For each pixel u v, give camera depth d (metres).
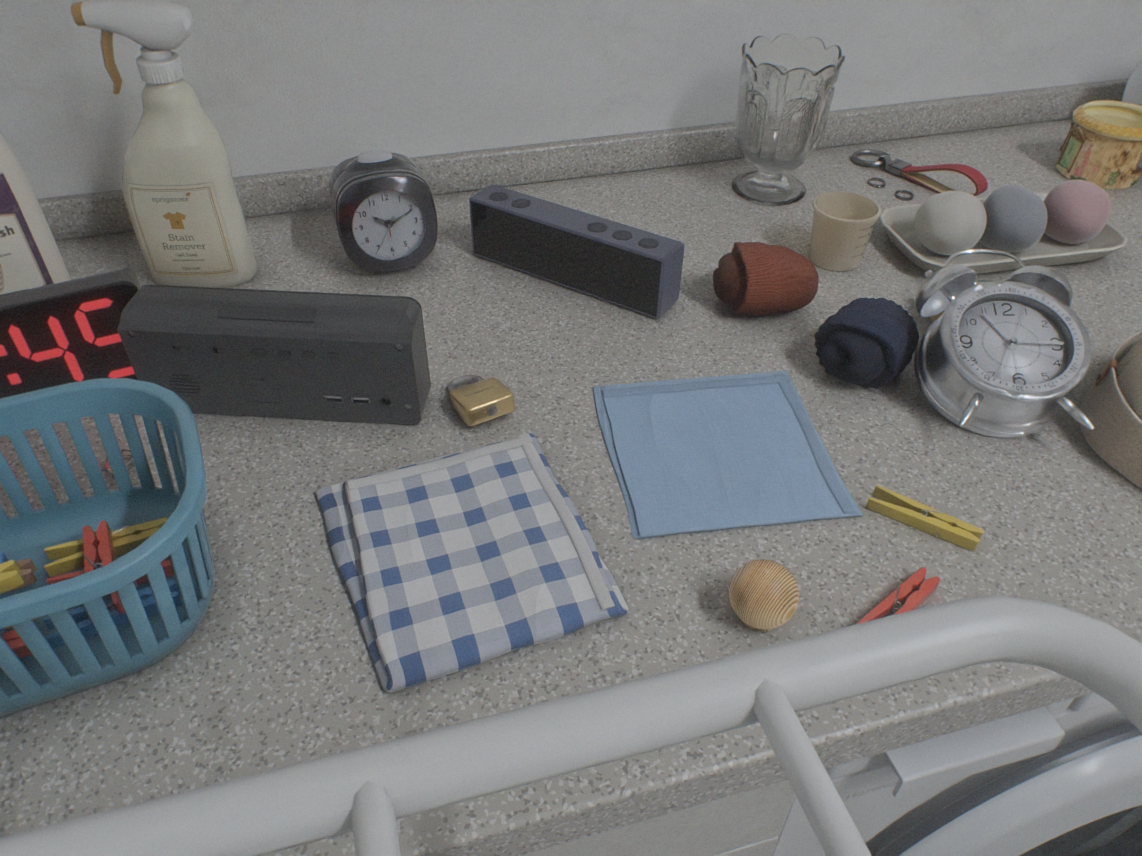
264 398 0.641
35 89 0.782
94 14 0.649
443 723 0.466
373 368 0.614
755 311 0.741
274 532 0.568
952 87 1.045
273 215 0.898
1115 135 0.915
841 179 0.968
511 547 0.542
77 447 0.541
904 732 0.481
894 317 0.672
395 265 0.799
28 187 0.682
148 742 0.457
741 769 0.453
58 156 0.823
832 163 1.000
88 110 0.805
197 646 0.502
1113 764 0.673
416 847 0.417
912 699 0.478
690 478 0.603
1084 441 0.639
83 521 0.566
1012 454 0.628
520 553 0.538
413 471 0.593
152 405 0.524
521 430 0.646
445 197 0.931
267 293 0.620
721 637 0.508
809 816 0.164
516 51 0.877
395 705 0.474
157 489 0.570
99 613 0.436
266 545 0.560
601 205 0.919
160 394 0.517
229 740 0.458
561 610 0.506
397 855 0.157
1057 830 0.702
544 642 0.505
